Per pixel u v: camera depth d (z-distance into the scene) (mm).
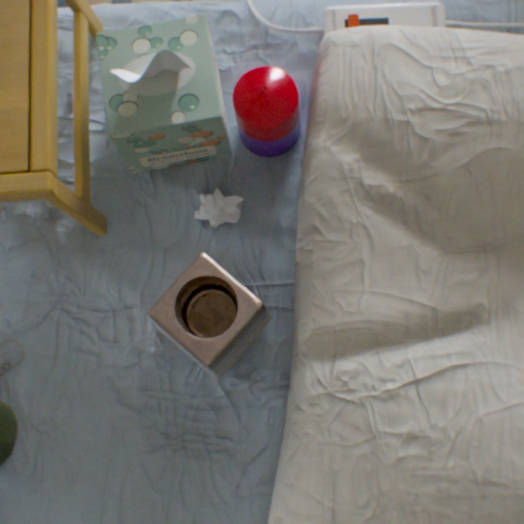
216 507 917
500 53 863
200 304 915
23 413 945
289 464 812
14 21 787
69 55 1037
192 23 905
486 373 792
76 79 949
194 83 890
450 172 830
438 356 797
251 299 863
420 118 839
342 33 916
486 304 829
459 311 822
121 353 959
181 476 926
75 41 959
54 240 986
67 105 1022
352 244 834
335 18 1004
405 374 788
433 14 999
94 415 945
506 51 865
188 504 919
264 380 944
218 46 1033
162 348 956
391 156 843
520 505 749
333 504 776
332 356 822
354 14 995
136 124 883
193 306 915
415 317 811
